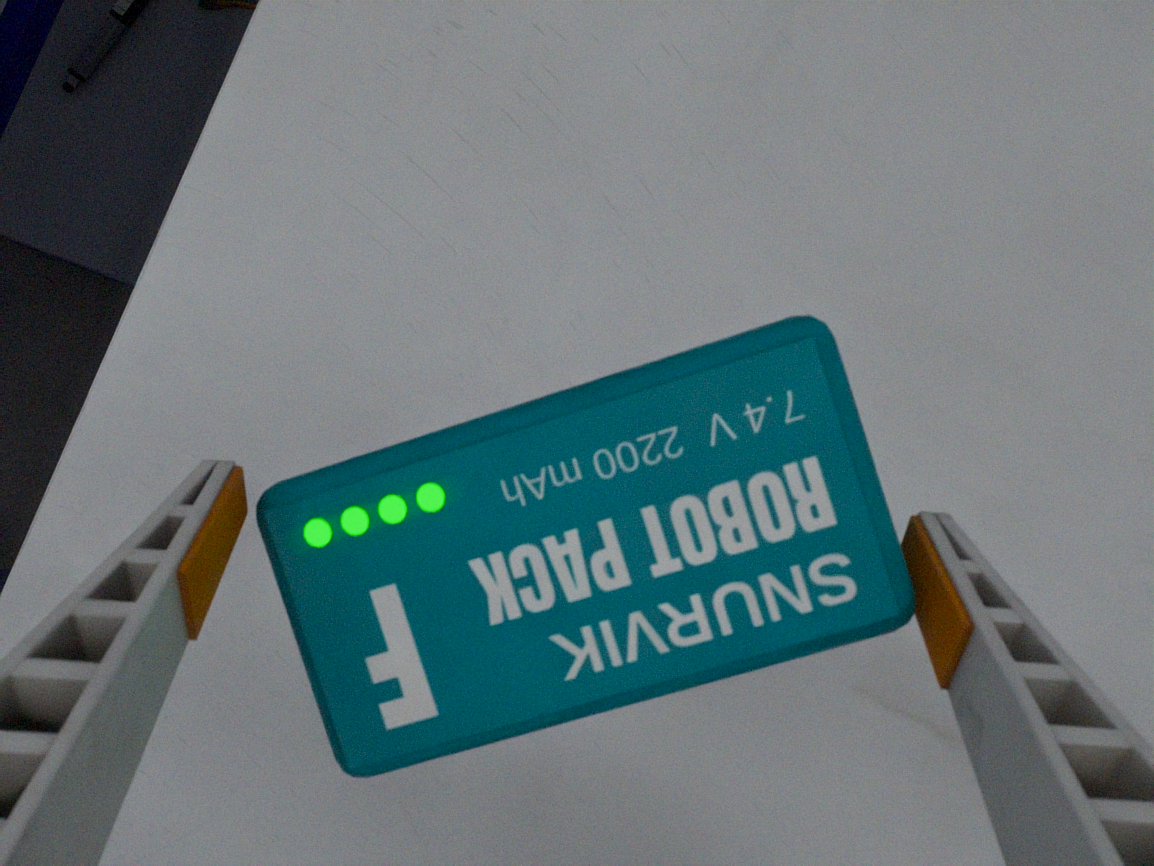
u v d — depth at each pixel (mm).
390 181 312
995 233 314
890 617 116
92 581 104
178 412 304
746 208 313
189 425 303
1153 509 307
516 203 312
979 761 107
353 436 304
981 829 296
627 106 316
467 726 123
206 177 311
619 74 317
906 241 313
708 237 312
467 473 121
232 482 122
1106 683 301
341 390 305
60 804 84
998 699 104
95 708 89
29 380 1102
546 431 120
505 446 120
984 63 319
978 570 119
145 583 109
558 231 311
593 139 314
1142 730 300
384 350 307
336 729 125
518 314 309
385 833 293
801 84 317
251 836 292
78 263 917
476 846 293
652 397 118
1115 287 313
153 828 292
